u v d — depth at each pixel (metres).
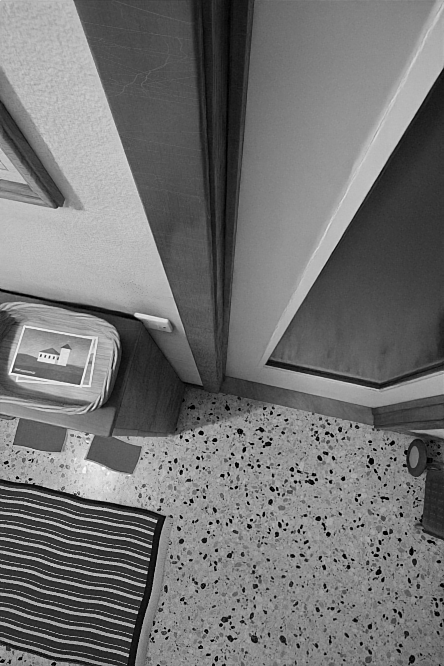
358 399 1.781
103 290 0.749
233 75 0.306
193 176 0.332
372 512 1.811
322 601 1.727
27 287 0.847
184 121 0.276
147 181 0.353
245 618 1.712
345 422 1.907
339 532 1.791
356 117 0.356
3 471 1.860
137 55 0.234
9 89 0.304
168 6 0.204
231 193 0.451
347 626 1.704
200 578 1.749
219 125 0.317
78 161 0.372
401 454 1.871
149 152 0.315
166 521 1.795
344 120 0.362
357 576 1.749
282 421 1.909
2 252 0.666
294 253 0.619
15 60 0.276
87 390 0.811
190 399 1.936
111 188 0.404
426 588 1.738
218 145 0.333
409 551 1.772
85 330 0.843
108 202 0.432
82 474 1.855
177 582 1.746
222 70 0.282
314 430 1.899
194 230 0.420
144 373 0.992
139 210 0.434
